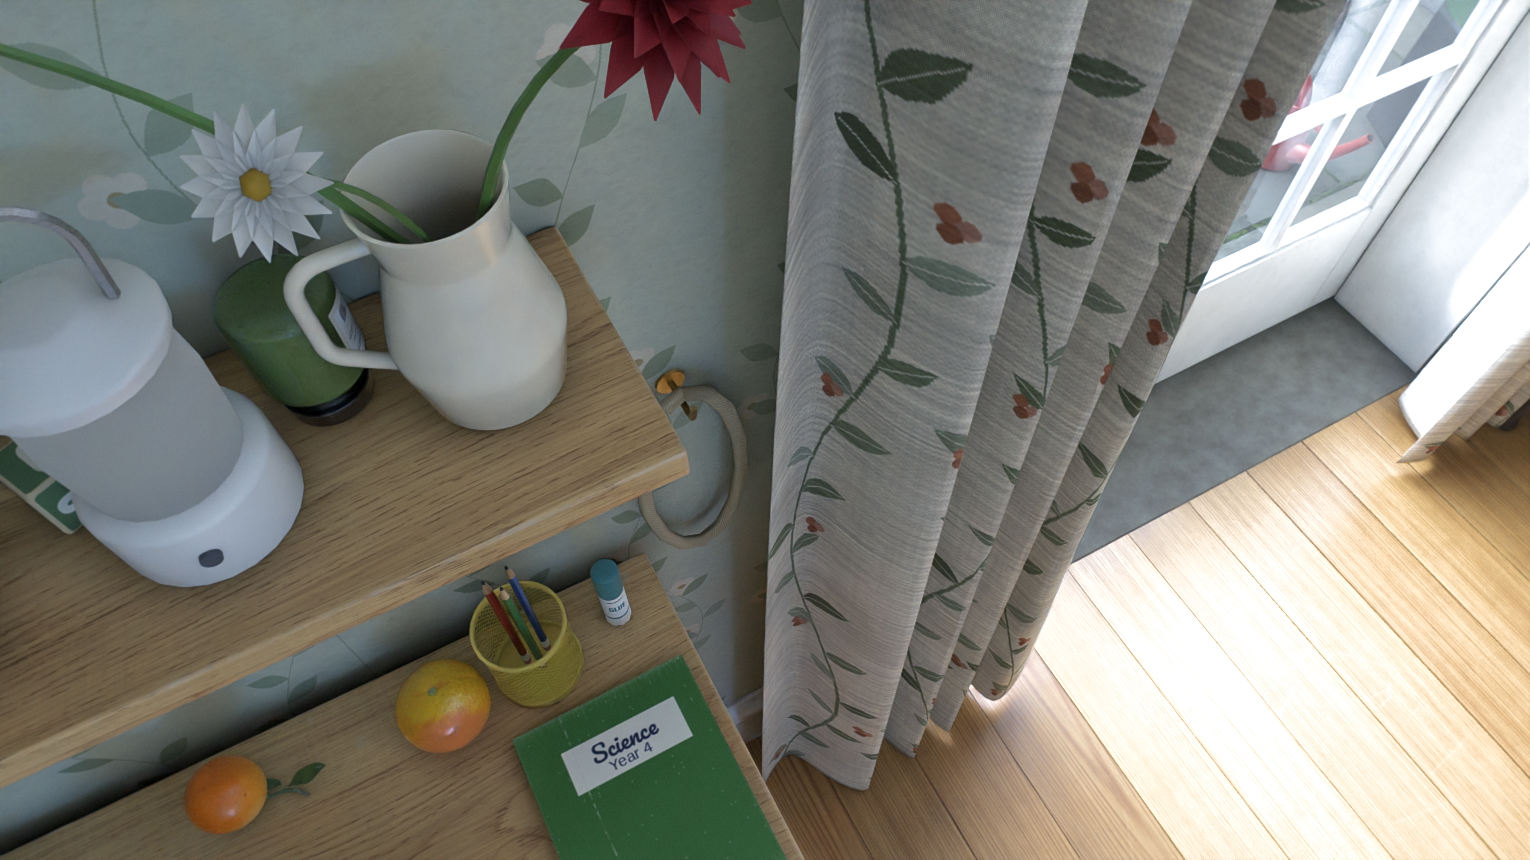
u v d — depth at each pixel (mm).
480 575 956
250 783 843
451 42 542
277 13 489
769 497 1121
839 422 890
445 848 880
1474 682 1756
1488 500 1946
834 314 789
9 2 433
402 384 603
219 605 529
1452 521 1923
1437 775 1673
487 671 965
